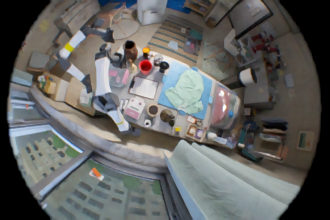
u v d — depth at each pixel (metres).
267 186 0.069
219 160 0.328
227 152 1.380
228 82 1.240
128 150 0.555
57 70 1.049
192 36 1.559
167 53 1.575
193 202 0.153
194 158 0.365
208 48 1.783
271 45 0.941
